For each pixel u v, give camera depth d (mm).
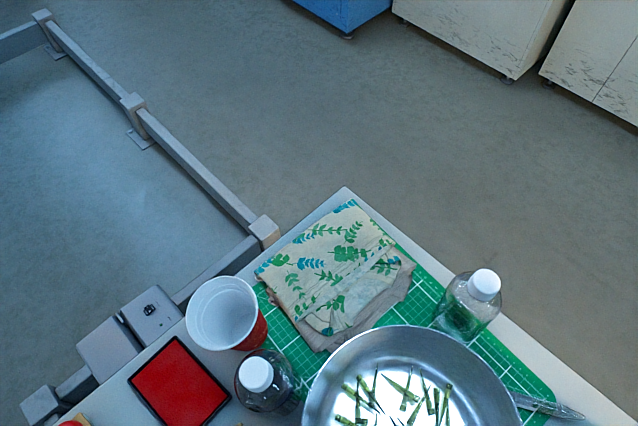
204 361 528
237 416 494
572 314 1485
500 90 2098
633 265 1586
